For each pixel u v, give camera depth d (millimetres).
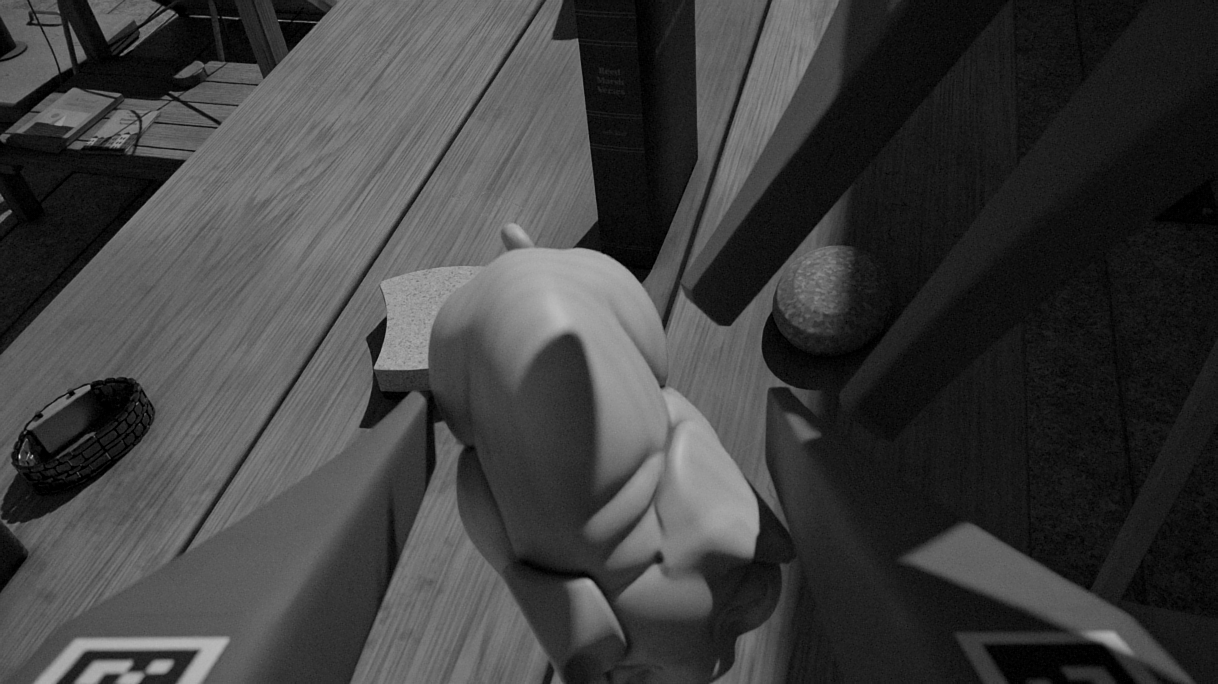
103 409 601
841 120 168
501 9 945
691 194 709
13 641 497
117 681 80
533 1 951
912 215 669
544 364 141
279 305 664
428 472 161
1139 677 79
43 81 2432
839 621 113
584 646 137
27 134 2006
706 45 859
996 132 728
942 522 108
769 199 168
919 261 635
